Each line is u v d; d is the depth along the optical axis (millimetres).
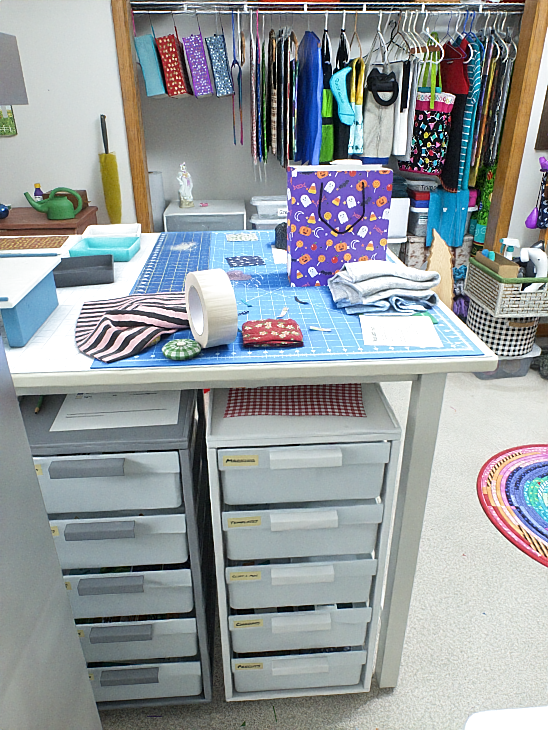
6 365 405
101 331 859
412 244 3231
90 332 911
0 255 1025
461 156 2815
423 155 2936
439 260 2987
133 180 2617
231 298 804
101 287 1152
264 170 3340
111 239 1429
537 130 2647
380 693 1284
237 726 1218
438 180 3435
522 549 1678
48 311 988
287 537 1000
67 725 520
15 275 924
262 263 1296
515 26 3055
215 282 806
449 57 2831
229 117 3192
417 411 930
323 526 956
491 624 1449
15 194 2626
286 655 1151
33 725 449
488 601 1515
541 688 1291
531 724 515
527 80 2535
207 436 885
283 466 890
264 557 1021
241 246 1447
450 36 2779
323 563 1028
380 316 973
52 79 2416
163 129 3199
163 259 1336
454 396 2546
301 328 934
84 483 913
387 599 1172
